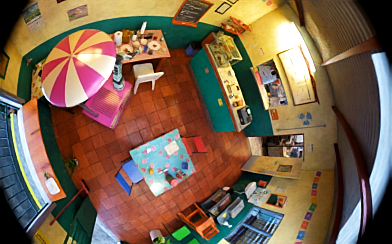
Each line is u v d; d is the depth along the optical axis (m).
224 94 2.304
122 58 0.935
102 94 1.337
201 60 2.446
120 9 0.917
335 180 1.068
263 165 3.167
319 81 1.489
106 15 0.874
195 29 2.182
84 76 0.414
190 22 1.863
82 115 1.545
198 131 2.888
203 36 2.587
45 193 0.396
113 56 0.535
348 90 0.482
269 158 3.322
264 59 2.468
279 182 2.480
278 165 2.771
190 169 1.826
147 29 1.655
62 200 0.665
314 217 0.872
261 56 2.497
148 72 1.940
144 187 2.033
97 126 1.708
